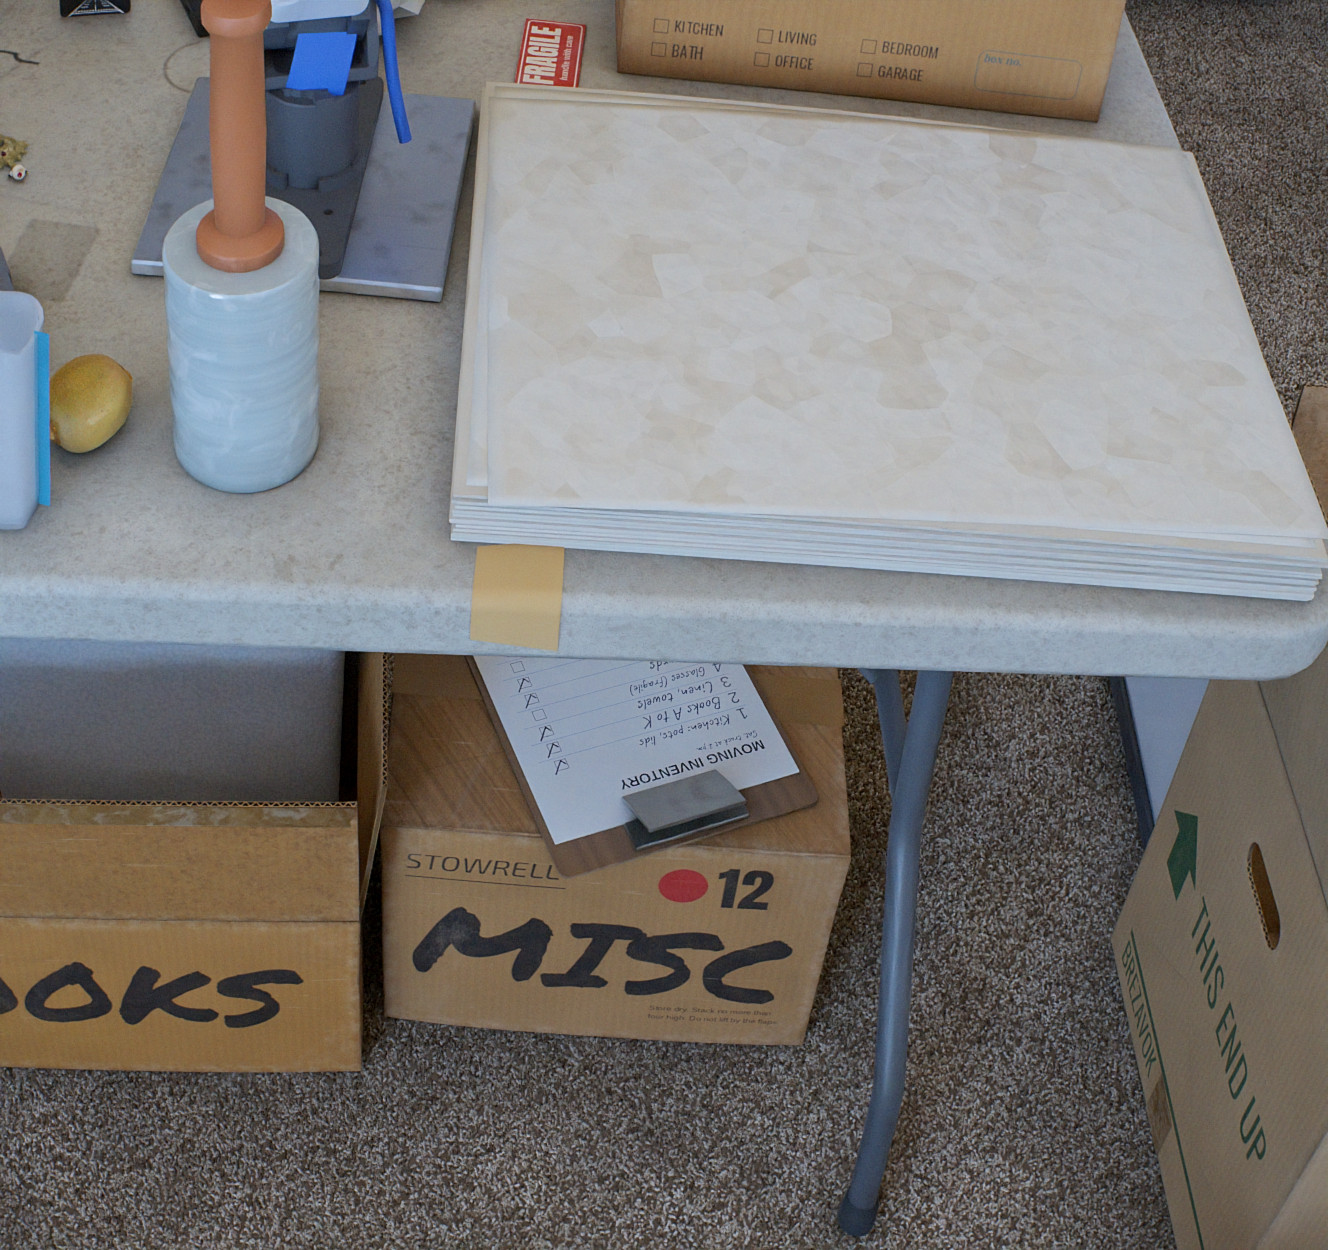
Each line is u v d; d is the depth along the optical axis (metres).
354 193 1.279
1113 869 1.994
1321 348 2.590
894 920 1.531
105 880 1.542
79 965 1.620
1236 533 1.141
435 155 1.331
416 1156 1.717
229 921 1.598
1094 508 1.141
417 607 1.095
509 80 1.418
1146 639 1.144
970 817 2.021
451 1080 1.764
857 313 1.230
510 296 1.205
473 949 1.721
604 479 1.111
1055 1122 1.805
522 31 1.462
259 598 1.084
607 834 1.628
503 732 1.684
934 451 1.156
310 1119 1.722
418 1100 1.751
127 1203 1.649
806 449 1.145
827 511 1.114
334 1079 1.751
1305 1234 1.543
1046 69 1.436
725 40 1.418
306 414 1.117
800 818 1.665
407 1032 1.790
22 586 1.068
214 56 0.979
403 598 1.092
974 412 1.182
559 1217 1.695
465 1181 1.707
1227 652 1.155
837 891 1.675
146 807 1.475
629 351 1.183
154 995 1.655
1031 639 1.138
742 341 1.200
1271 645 1.154
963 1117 1.793
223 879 1.553
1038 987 1.893
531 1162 1.727
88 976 1.630
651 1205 1.705
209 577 1.082
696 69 1.433
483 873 1.655
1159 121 1.484
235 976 1.647
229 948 1.620
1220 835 1.666
